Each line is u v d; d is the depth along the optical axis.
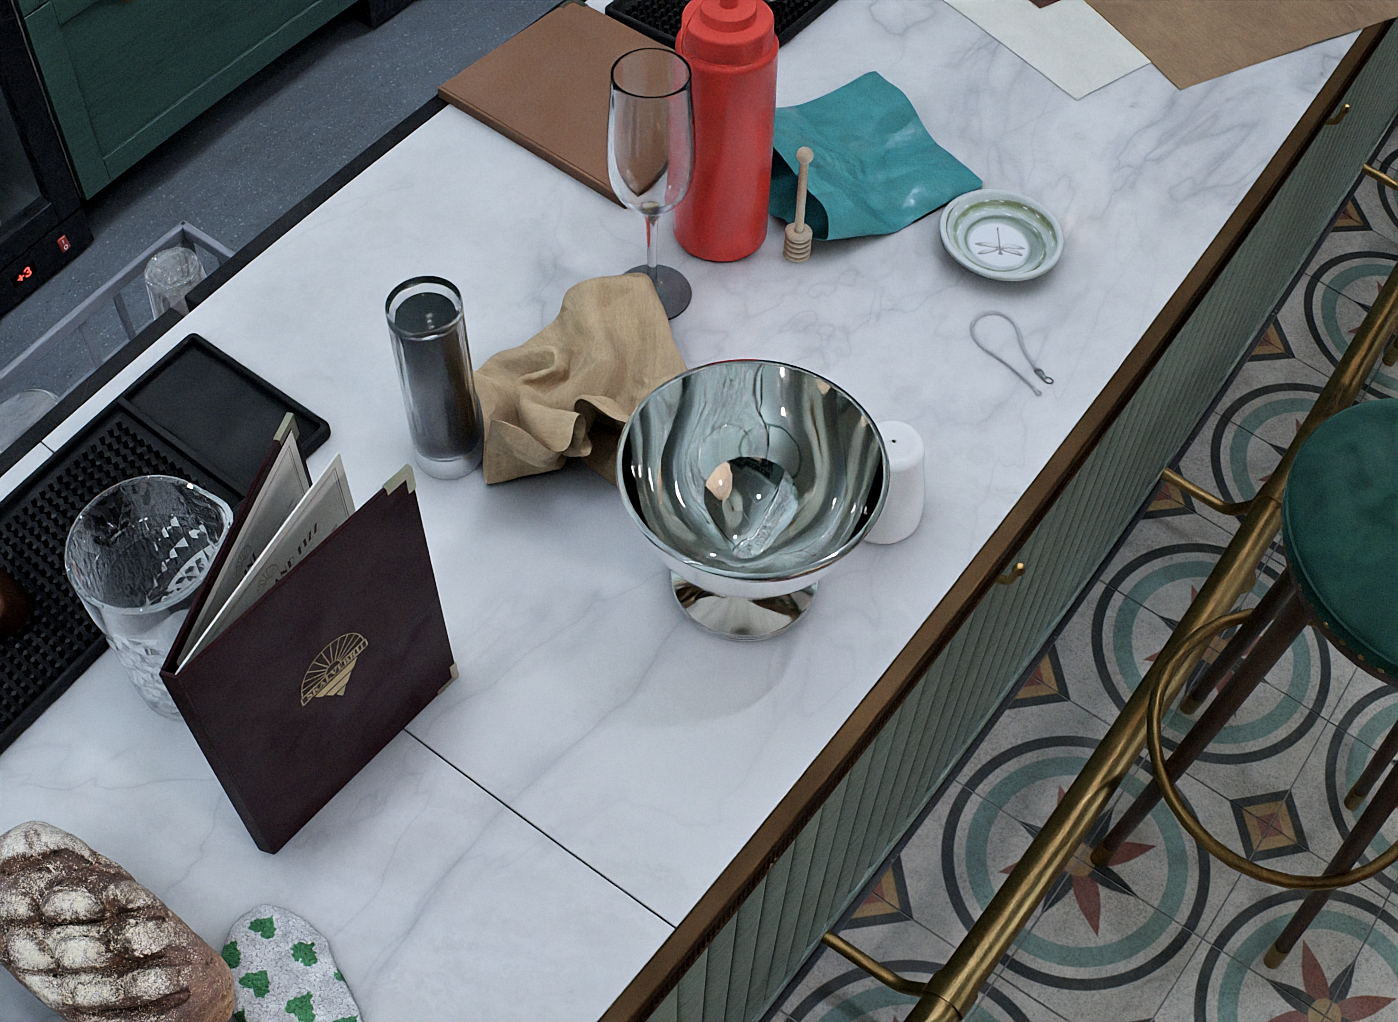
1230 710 1.661
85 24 2.353
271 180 2.735
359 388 1.125
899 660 1.002
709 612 1.014
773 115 1.099
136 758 0.959
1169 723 2.142
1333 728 2.133
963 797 2.082
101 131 2.517
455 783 0.953
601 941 0.898
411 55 2.927
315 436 1.086
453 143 1.270
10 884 0.808
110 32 2.408
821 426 0.987
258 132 2.808
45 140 2.415
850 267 1.193
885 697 0.987
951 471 1.086
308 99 2.859
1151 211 1.234
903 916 1.988
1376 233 2.695
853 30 1.356
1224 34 1.368
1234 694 1.638
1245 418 2.446
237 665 0.777
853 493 0.974
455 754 0.964
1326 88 1.333
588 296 1.115
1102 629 2.227
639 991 0.880
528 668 0.999
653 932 0.901
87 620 1.011
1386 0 1.416
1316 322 2.566
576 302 1.119
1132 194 1.245
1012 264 1.185
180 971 0.791
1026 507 1.069
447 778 0.955
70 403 1.120
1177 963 1.943
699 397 0.984
